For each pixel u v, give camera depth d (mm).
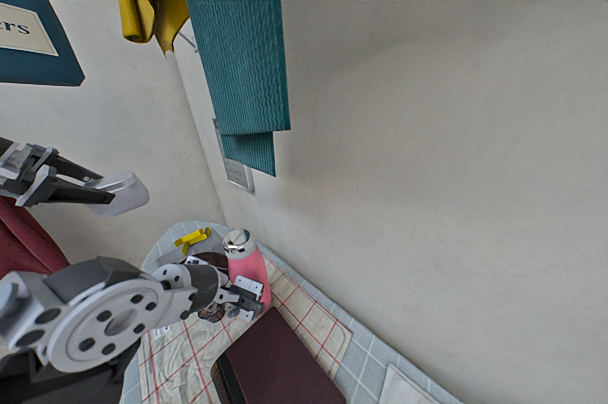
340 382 231
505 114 141
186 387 224
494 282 194
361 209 296
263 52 129
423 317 289
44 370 66
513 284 181
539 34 112
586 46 101
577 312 150
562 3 101
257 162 244
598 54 99
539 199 145
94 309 78
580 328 152
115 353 89
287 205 472
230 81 183
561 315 159
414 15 156
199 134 803
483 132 155
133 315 97
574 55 105
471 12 131
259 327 278
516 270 175
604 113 105
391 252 286
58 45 268
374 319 391
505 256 178
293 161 378
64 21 431
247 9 123
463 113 160
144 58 586
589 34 98
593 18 95
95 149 567
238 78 170
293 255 573
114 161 617
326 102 263
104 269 97
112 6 487
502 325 203
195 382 229
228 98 198
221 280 186
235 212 876
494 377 234
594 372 153
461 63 148
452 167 183
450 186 191
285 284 385
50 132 479
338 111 255
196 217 955
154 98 647
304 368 228
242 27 135
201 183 913
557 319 163
